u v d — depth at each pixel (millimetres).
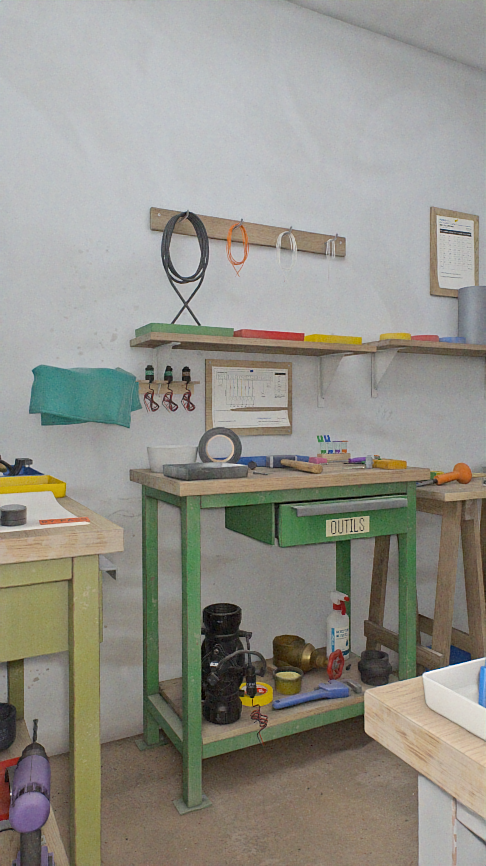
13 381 1790
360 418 2366
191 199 2033
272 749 1889
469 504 2008
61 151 1841
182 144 2016
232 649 1690
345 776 1747
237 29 2099
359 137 2341
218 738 1635
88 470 1894
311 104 2240
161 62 1978
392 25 2323
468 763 407
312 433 2267
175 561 2029
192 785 1603
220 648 1663
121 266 1930
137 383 1890
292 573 2238
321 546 2294
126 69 1927
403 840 1485
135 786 1704
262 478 1649
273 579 2202
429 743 439
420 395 2503
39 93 1810
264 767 1793
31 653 930
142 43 1949
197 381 1983
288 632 2234
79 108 1863
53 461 1845
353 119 2326
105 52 1896
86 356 1885
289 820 1559
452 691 447
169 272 2003
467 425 2626
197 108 2037
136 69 1941
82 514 1042
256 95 2137
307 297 2247
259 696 1799
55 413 1750
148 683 1900
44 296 1826
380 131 2386
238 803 1627
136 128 1944
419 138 2476
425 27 2336
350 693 1845
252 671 1619
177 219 1928
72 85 1852
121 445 1940
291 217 2210
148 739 1903
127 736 1965
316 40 2245
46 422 1794
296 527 1714
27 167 1798
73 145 1857
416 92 2465
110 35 1902
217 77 2068
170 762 1820
